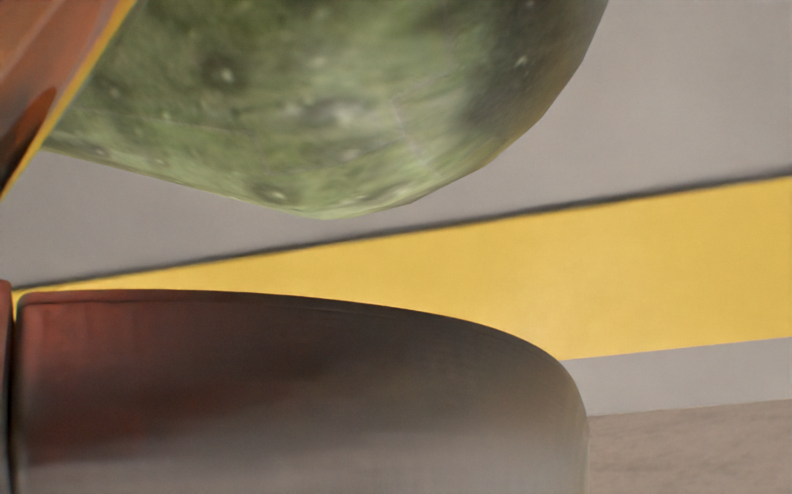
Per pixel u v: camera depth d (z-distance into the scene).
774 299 0.242
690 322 0.250
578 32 0.186
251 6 0.169
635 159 0.237
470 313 0.262
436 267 0.259
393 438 0.117
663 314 0.250
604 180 0.241
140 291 0.124
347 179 0.182
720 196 0.235
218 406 0.116
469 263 0.257
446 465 0.118
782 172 0.231
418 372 0.120
